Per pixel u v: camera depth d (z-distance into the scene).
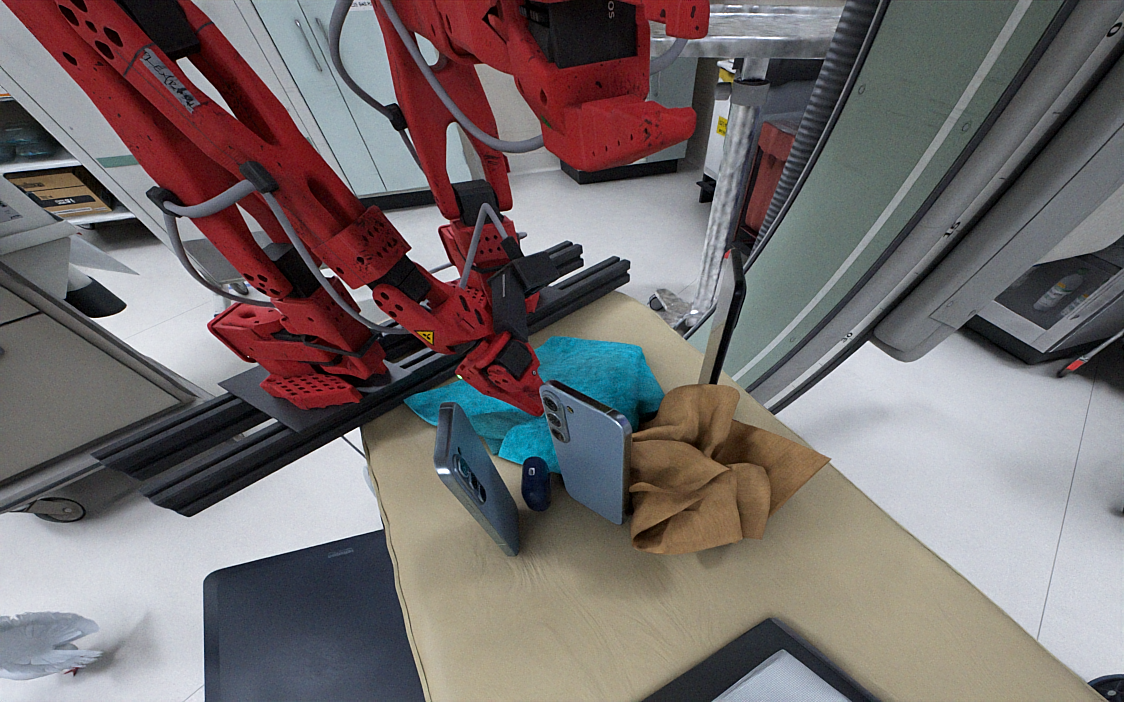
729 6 1.106
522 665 0.292
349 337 0.321
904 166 0.661
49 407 1.098
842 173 0.740
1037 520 1.361
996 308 1.694
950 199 0.635
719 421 0.326
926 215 0.662
